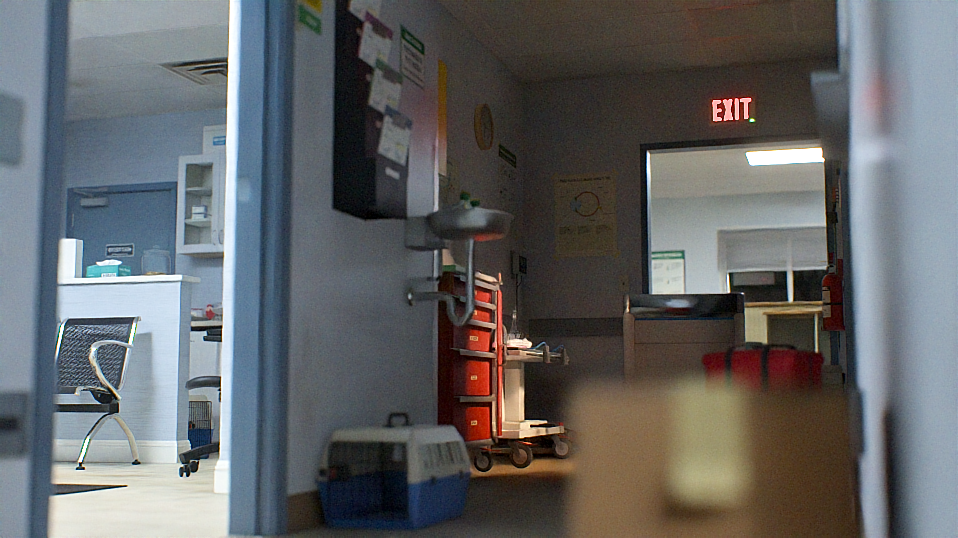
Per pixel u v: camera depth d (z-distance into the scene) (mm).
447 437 3521
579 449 931
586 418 932
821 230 12973
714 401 902
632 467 918
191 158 8950
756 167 11725
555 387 8253
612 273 8216
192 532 3168
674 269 13397
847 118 2656
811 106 7927
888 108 912
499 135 7917
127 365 6319
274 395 3101
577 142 8390
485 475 5432
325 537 3052
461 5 6854
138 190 9435
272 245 3143
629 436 921
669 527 905
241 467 3103
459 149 7058
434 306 4353
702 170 11879
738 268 13175
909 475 775
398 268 4012
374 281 3800
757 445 891
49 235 2211
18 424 2101
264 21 3208
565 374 8241
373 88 3537
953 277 776
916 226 786
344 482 3245
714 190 13036
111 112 9426
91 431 5970
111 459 6541
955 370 770
